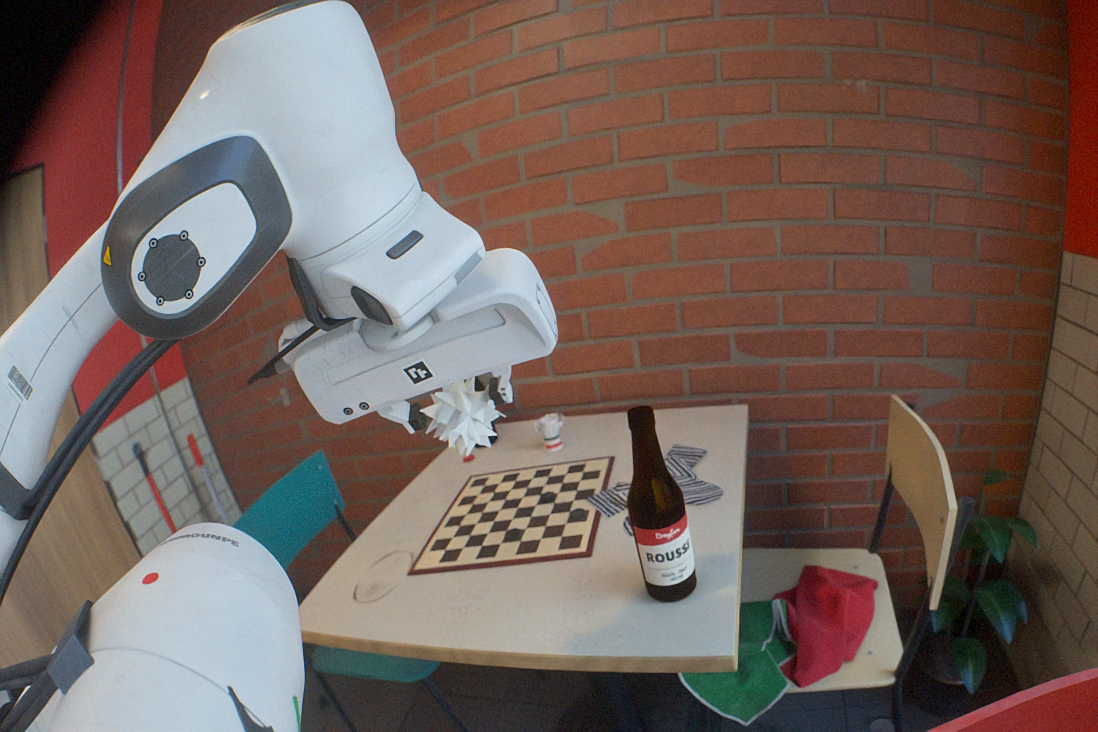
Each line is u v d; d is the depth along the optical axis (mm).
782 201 892
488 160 794
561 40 671
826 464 1212
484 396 350
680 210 893
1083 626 960
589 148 808
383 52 594
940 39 697
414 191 192
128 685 51
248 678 103
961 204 891
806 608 916
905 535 1331
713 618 541
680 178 860
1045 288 982
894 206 897
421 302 192
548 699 1273
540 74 705
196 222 87
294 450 1111
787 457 1197
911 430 858
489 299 255
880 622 911
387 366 265
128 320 80
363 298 184
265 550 157
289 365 230
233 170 90
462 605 552
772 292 995
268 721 104
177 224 79
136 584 77
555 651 496
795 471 1218
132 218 58
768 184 875
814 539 1327
